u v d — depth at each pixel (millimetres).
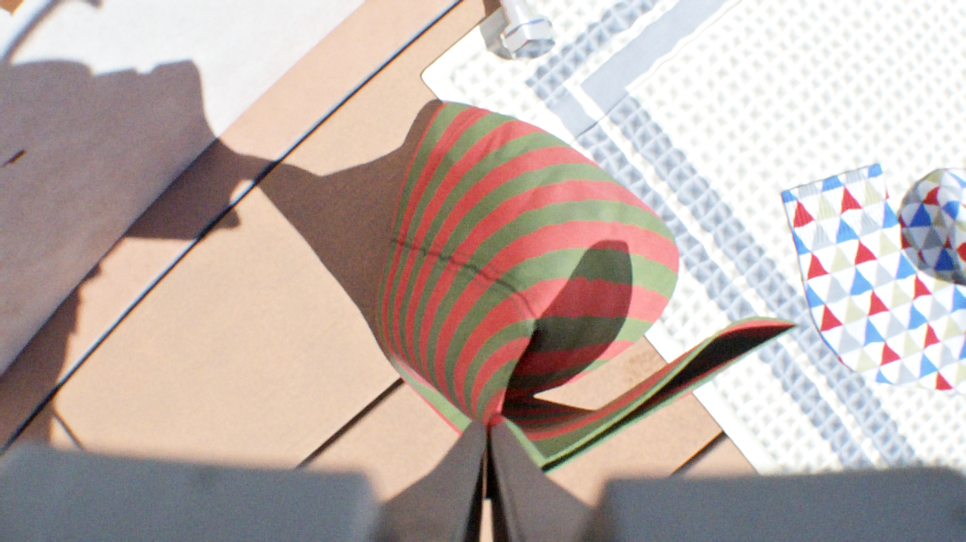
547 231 254
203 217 376
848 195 348
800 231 350
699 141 354
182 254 383
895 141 347
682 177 356
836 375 354
